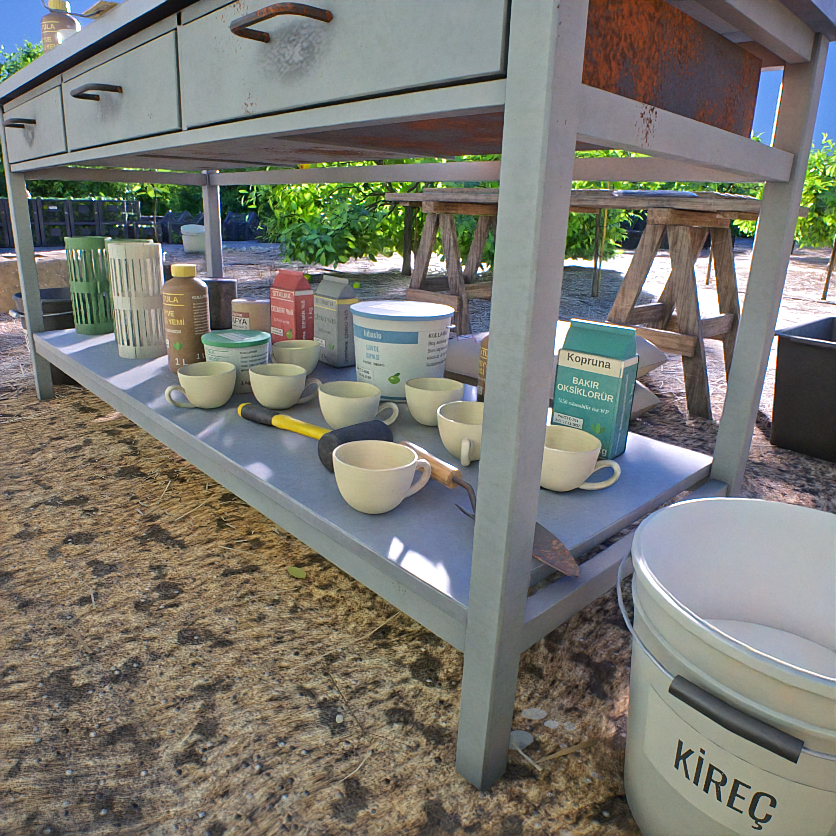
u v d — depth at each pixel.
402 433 1.021
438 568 0.639
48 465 1.321
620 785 0.618
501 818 0.580
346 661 0.785
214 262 2.012
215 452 0.926
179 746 0.647
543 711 0.713
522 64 0.416
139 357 1.441
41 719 0.669
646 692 0.528
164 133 0.869
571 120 0.430
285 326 1.523
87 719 0.674
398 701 0.723
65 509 1.138
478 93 0.457
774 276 0.822
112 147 1.008
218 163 1.511
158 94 0.838
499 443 0.500
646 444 1.011
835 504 1.273
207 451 0.947
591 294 4.369
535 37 0.405
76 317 1.683
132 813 0.568
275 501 0.815
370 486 0.707
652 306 2.100
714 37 0.640
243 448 0.934
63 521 1.096
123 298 1.397
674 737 0.494
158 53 0.816
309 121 0.611
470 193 2.300
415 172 1.278
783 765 0.425
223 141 0.760
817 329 1.763
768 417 1.832
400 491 0.727
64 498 1.178
